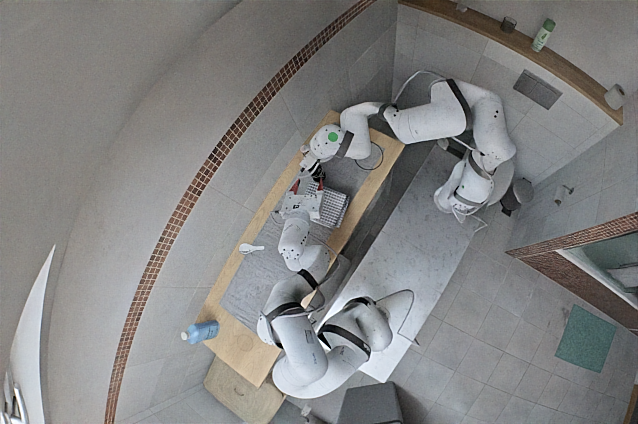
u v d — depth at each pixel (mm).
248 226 1038
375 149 1122
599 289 1400
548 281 1821
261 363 895
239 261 1001
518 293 1804
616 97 848
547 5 792
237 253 1009
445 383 1644
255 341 918
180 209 634
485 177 681
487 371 1657
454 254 1053
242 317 941
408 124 553
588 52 857
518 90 1206
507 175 1556
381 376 929
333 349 590
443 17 1046
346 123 638
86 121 117
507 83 1222
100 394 407
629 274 940
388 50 1367
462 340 1726
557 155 1443
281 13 578
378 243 1067
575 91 975
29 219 67
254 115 746
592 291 1504
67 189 154
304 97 941
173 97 444
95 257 382
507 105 1366
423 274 1034
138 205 482
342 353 571
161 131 461
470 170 706
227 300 957
